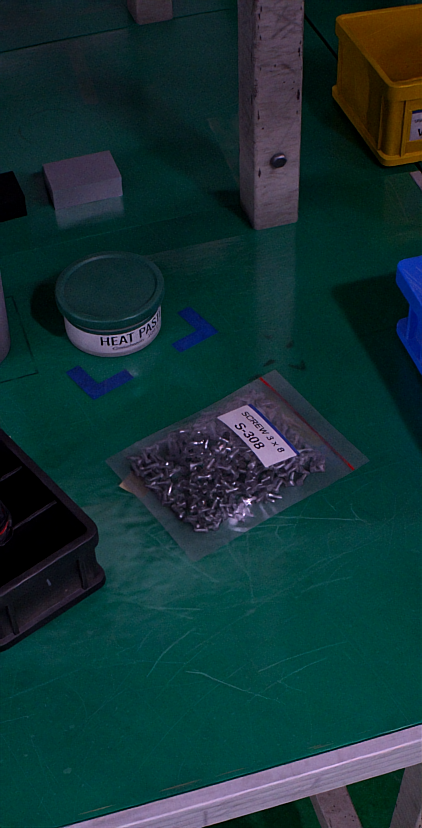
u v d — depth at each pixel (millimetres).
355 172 1055
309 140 1083
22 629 792
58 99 1137
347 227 1012
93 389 920
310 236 1007
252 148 946
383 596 810
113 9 1227
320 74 1144
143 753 756
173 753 755
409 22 1064
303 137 1086
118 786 745
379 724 759
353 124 1084
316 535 839
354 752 750
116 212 1036
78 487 870
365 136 1065
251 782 742
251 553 833
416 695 769
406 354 928
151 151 1083
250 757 751
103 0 1239
